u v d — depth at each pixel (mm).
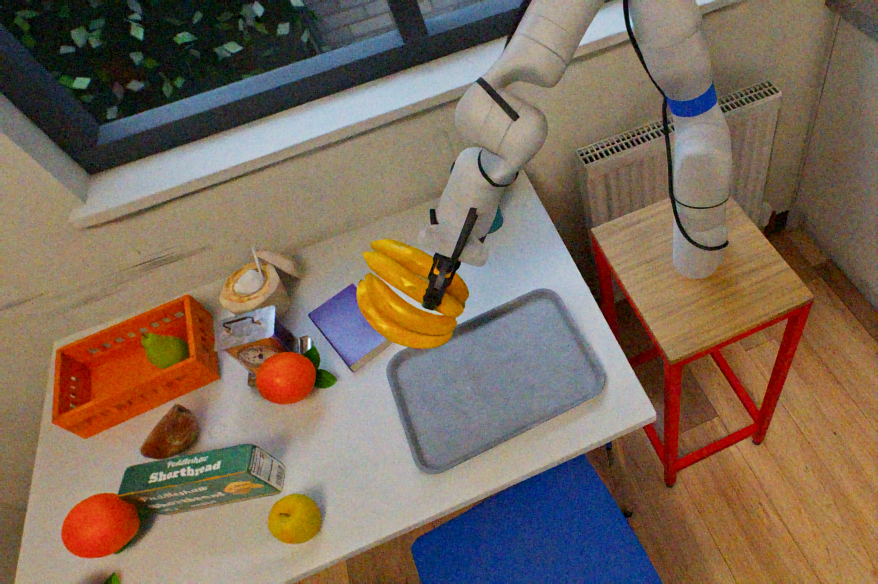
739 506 1641
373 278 903
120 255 1233
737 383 1713
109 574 986
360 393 1137
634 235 1270
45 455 1130
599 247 1279
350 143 1255
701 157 932
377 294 891
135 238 1218
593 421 1055
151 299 1341
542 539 1208
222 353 1227
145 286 1310
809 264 2088
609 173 1483
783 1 1432
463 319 1213
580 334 1141
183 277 1332
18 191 1066
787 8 1452
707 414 1807
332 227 1395
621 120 1507
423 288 894
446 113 1295
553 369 1121
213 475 951
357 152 1278
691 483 1692
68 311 1280
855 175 1693
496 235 1337
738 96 1530
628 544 1180
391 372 1140
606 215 1602
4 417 1421
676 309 1150
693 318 1134
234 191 1229
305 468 1059
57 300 1251
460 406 1096
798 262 2098
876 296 1929
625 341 1987
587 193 1520
